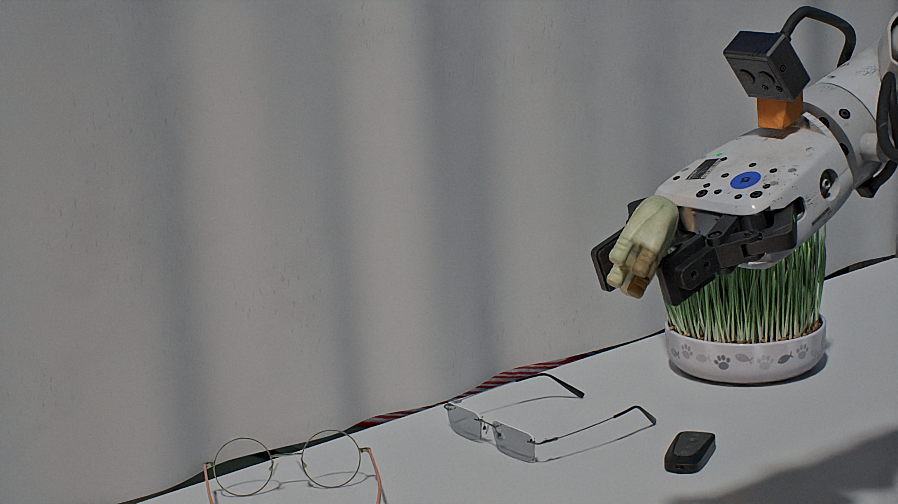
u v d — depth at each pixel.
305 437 1.902
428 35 1.915
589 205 2.090
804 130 1.468
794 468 1.785
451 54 1.948
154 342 1.773
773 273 1.961
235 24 1.785
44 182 1.680
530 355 2.089
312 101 1.853
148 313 1.765
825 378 2.010
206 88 1.784
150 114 1.743
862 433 1.860
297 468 1.838
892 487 1.734
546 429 1.906
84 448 1.747
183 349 1.804
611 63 2.080
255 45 1.799
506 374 2.547
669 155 2.164
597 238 2.103
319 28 1.849
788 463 1.797
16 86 1.651
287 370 1.879
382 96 1.899
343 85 1.878
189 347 1.811
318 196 1.871
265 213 1.836
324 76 1.861
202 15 1.769
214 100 1.790
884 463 1.788
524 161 2.039
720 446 1.845
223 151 1.804
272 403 1.878
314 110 1.856
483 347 2.038
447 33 1.939
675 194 1.453
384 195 1.920
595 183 2.090
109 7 1.697
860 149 1.467
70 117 1.686
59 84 1.674
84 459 1.749
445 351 1.986
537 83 2.028
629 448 1.850
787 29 1.470
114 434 1.762
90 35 1.688
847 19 2.318
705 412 1.932
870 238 2.405
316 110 1.858
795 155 1.441
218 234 1.817
